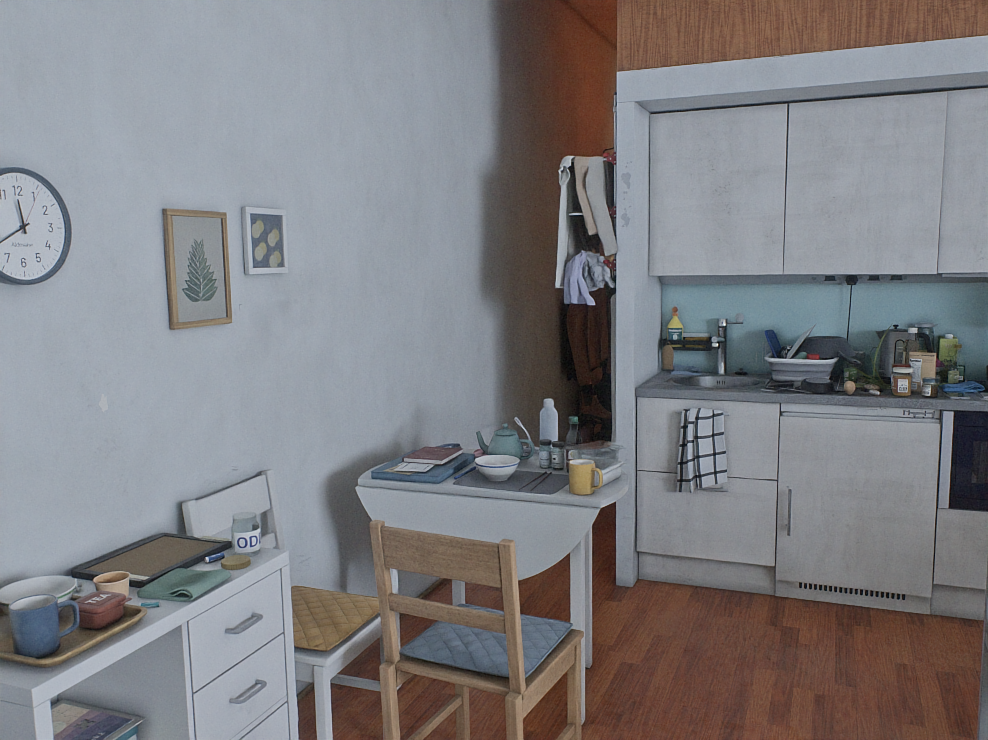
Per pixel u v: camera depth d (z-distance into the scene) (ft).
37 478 6.405
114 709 6.359
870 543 11.581
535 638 7.464
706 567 12.652
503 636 7.484
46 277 6.278
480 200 14.087
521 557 8.797
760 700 9.441
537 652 7.239
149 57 7.297
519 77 15.581
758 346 13.622
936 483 11.185
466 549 6.627
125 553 7.007
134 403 7.268
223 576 6.408
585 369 17.801
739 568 12.475
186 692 6.074
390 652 7.260
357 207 10.513
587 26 19.542
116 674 6.304
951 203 11.445
